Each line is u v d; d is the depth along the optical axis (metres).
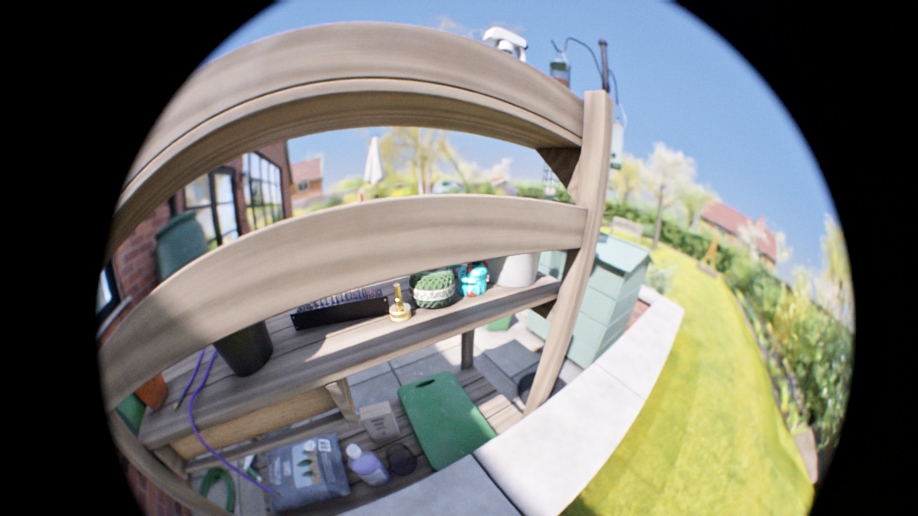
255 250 0.113
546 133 0.259
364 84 0.105
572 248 0.367
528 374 1.347
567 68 0.305
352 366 0.266
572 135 0.269
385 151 8.578
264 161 2.825
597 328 1.226
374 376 1.301
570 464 0.480
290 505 0.372
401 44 0.086
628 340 0.938
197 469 0.116
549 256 1.366
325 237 0.151
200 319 0.091
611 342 1.462
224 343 0.166
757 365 1.447
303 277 0.154
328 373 0.248
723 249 7.277
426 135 11.042
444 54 0.114
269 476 0.401
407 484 0.568
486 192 18.943
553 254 1.334
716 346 1.804
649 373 0.749
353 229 0.163
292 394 0.223
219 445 0.174
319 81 0.077
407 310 0.345
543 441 0.542
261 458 0.490
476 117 0.221
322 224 0.143
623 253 1.049
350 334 0.313
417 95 0.142
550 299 0.469
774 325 1.757
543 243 0.314
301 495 0.398
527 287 0.478
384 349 0.291
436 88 0.142
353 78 0.094
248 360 0.206
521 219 0.266
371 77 0.103
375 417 0.608
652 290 1.705
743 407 0.982
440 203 0.197
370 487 0.538
